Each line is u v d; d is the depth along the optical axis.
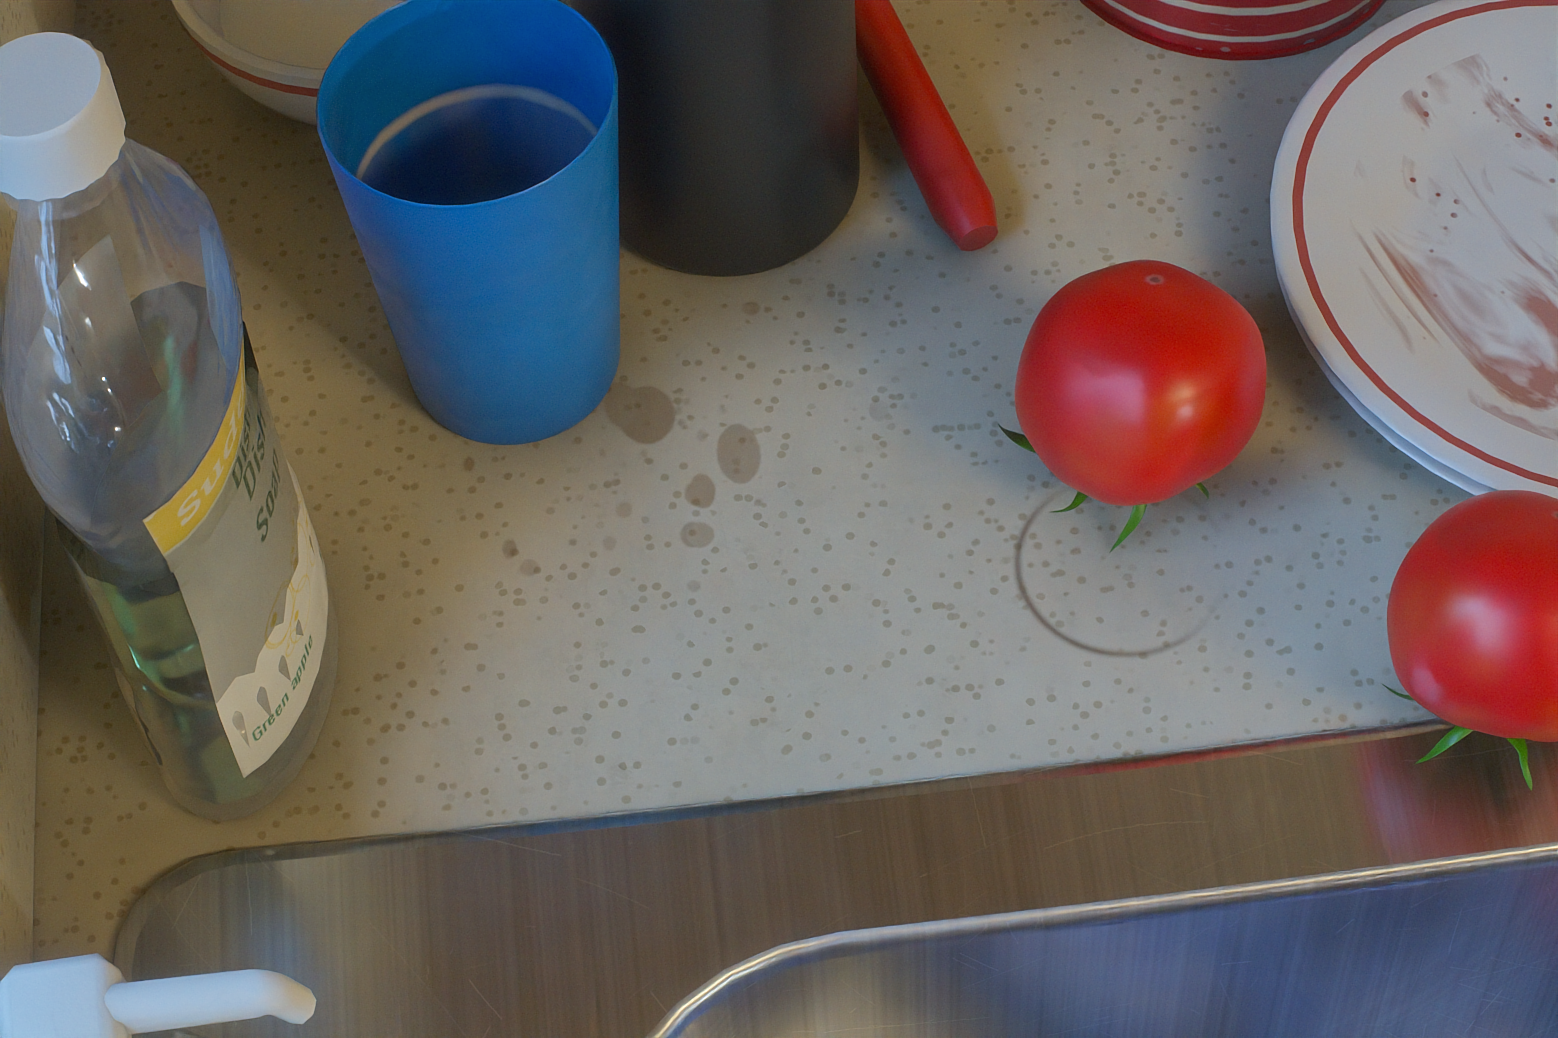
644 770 0.731
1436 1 0.834
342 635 0.756
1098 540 0.762
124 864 0.722
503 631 0.755
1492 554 0.675
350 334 0.809
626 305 0.810
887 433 0.783
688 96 0.748
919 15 0.865
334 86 0.721
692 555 0.765
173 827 0.727
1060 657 0.744
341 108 0.727
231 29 0.844
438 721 0.741
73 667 0.754
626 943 0.701
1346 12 0.848
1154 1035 0.755
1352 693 0.734
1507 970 0.749
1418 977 0.746
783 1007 0.716
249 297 0.818
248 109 0.857
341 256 0.825
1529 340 0.778
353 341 0.808
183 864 0.721
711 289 0.812
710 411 0.790
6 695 0.711
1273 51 0.850
